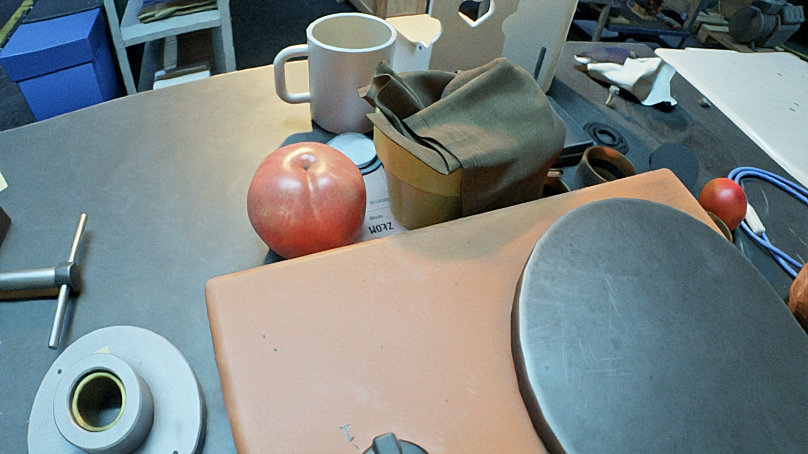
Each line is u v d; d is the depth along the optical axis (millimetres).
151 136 407
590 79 554
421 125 286
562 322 210
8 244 307
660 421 176
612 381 190
